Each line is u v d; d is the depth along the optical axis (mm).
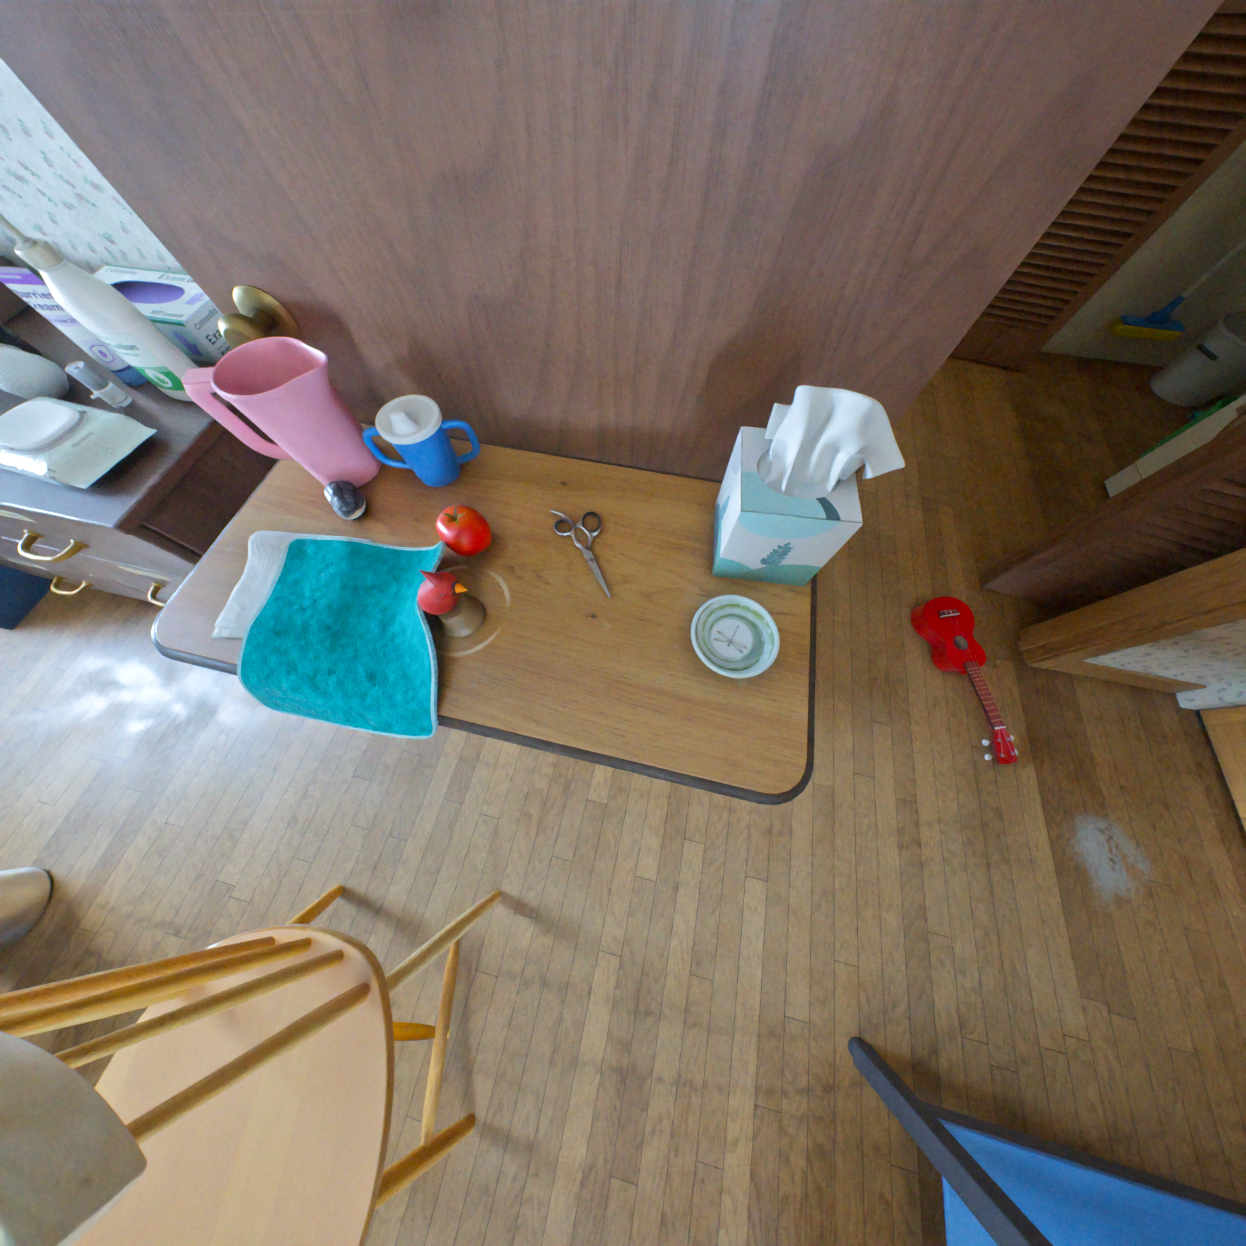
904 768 1113
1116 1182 638
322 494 530
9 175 588
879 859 1021
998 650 1257
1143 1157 802
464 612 419
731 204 358
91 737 1164
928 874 1007
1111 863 1013
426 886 1004
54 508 523
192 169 366
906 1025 888
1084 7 257
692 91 301
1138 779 1096
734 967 932
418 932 964
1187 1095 838
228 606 454
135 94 326
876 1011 898
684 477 541
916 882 1000
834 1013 897
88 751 1147
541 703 410
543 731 399
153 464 555
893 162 326
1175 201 1280
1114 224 1368
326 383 432
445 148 340
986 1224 537
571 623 448
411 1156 669
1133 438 1640
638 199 360
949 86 289
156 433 581
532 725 401
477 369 529
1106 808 1067
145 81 319
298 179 366
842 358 476
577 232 385
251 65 307
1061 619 1153
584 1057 869
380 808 1079
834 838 1042
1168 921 963
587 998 911
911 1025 888
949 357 1868
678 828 1054
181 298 613
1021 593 1297
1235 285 1545
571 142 330
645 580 471
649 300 435
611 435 613
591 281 423
